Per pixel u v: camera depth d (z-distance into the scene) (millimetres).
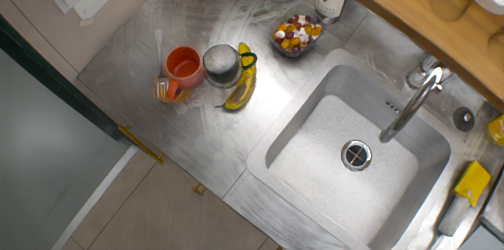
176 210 1815
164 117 990
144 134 979
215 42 1042
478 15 588
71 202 1818
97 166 1865
